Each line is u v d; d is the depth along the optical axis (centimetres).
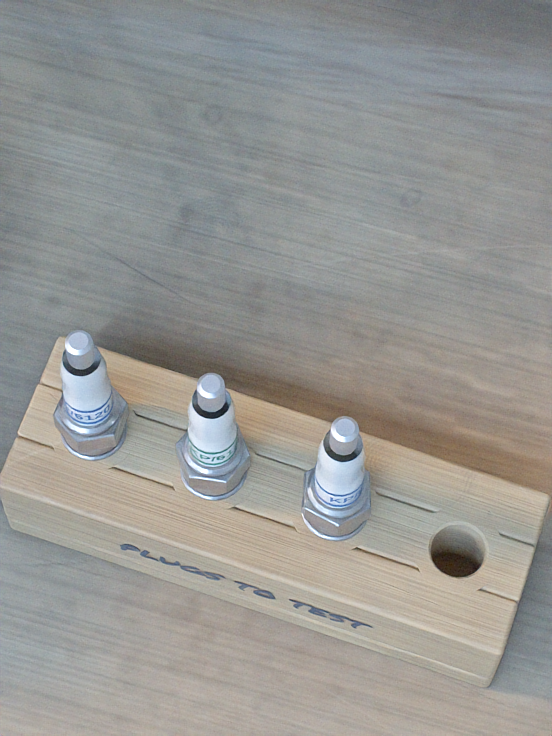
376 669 54.9
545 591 55.8
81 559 55.9
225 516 52.9
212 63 61.8
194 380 54.3
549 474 57.1
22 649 54.9
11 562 55.9
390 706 54.5
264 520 52.8
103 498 53.0
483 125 61.2
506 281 59.3
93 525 53.3
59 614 55.3
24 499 53.3
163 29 62.3
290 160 60.7
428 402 57.8
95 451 53.0
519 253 59.6
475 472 53.4
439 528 52.9
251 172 60.5
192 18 62.4
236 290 59.0
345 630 54.3
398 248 59.6
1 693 54.5
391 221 59.9
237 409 54.0
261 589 53.4
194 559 53.0
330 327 58.6
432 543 53.3
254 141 60.9
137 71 61.7
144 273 59.2
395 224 59.9
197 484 52.2
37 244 59.5
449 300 59.0
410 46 62.2
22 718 54.2
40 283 59.0
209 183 60.3
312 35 62.3
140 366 54.4
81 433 52.0
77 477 53.2
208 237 59.7
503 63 62.0
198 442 50.5
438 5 62.7
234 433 50.7
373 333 58.6
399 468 53.4
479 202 60.2
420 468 53.4
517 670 55.0
